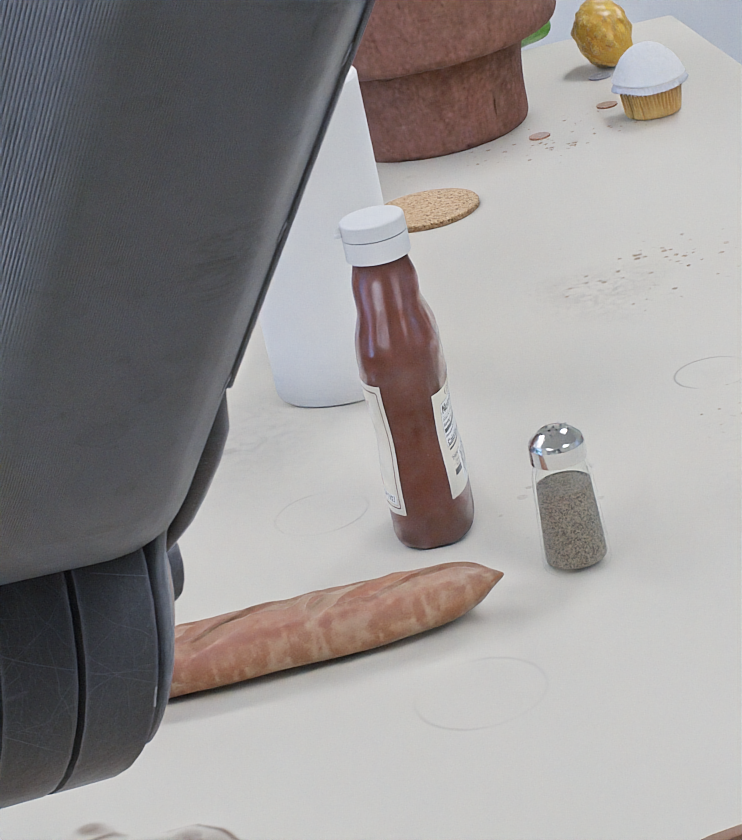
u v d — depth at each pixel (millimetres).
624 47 2262
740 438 1400
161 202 284
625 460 1406
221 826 1110
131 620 388
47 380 303
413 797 1097
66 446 317
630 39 2266
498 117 2127
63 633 381
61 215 279
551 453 1248
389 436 1321
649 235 1789
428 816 1079
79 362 303
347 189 1538
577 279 1730
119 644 387
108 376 308
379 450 1342
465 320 1698
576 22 2268
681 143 2000
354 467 1485
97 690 387
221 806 1127
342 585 1328
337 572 1345
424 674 1208
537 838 1042
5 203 279
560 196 1931
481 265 1808
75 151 271
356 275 1308
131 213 283
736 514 1305
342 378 1581
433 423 1318
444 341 1667
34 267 286
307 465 1505
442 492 1330
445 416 1327
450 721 1157
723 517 1305
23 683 379
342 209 1539
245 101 277
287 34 271
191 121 275
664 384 1505
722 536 1283
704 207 1824
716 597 1219
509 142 2118
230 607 1332
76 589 383
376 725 1169
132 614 388
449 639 1238
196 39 264
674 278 1687
